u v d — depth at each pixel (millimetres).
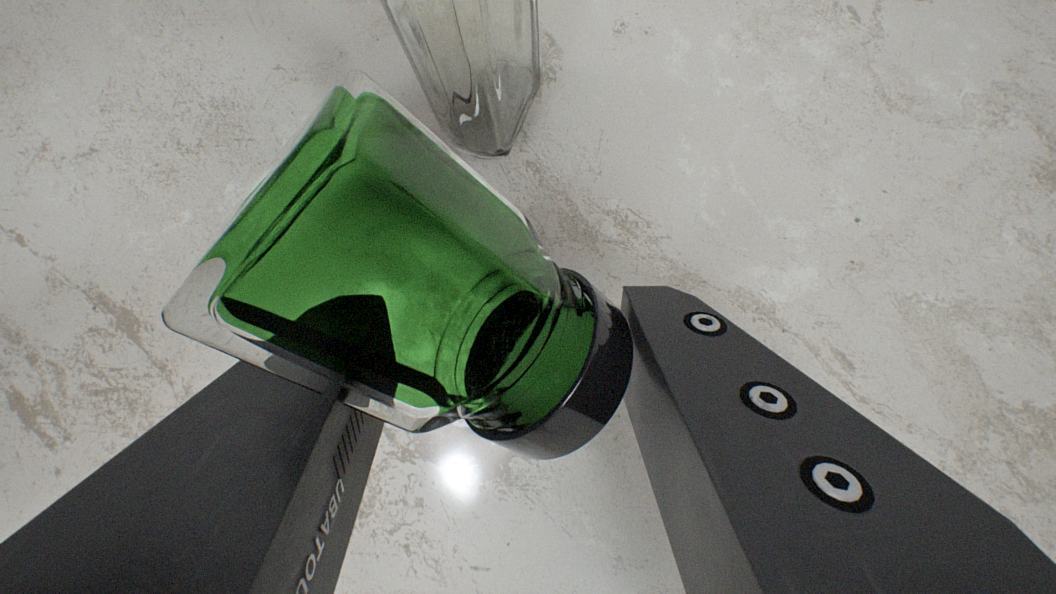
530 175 254
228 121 273
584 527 216
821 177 243
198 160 268
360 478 85
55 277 259
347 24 281
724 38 263
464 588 214
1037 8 255
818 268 233
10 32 296
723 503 57
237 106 274
